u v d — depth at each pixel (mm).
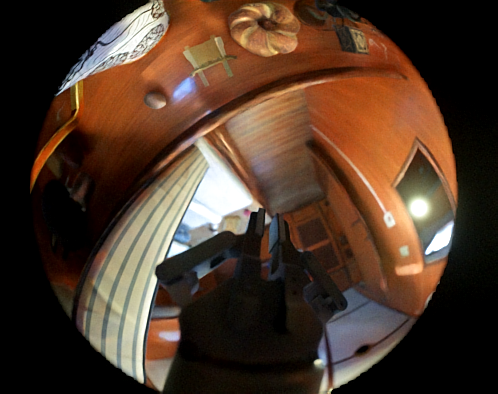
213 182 712
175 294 51
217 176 689
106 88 78
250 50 105
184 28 59
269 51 103
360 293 936
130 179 247
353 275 1457
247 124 1044
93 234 404
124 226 133
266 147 1278
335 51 95
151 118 166
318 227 2115
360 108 397
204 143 562
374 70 80
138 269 122
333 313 50
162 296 1359
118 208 258
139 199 178
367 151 519
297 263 86
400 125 197
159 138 200
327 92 574
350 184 886
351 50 68
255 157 1356
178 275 55
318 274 73
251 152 1296
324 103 689
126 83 96
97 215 303
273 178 1678
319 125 958
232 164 771
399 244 352
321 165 1145
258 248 85
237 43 97
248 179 1052
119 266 98
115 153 183
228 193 811
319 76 125
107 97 92
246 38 83
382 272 430
